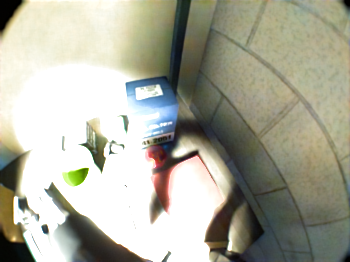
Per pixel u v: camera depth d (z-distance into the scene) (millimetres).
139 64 378
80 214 68
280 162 309
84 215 71
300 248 194
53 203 199
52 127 338
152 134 345
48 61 175
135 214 296
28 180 222
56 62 198
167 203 295
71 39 182
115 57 312
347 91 82
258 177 413
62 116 342
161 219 301
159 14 257
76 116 388
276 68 234
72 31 166
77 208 258
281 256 286
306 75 169
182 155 416
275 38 195
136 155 393
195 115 716
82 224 59
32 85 175
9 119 139
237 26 268
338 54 70
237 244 270
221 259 161
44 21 78
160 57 394
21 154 256
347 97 86
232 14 255
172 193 311
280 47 196
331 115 138
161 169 381
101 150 379
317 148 187
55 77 227
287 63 201
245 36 266
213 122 582
